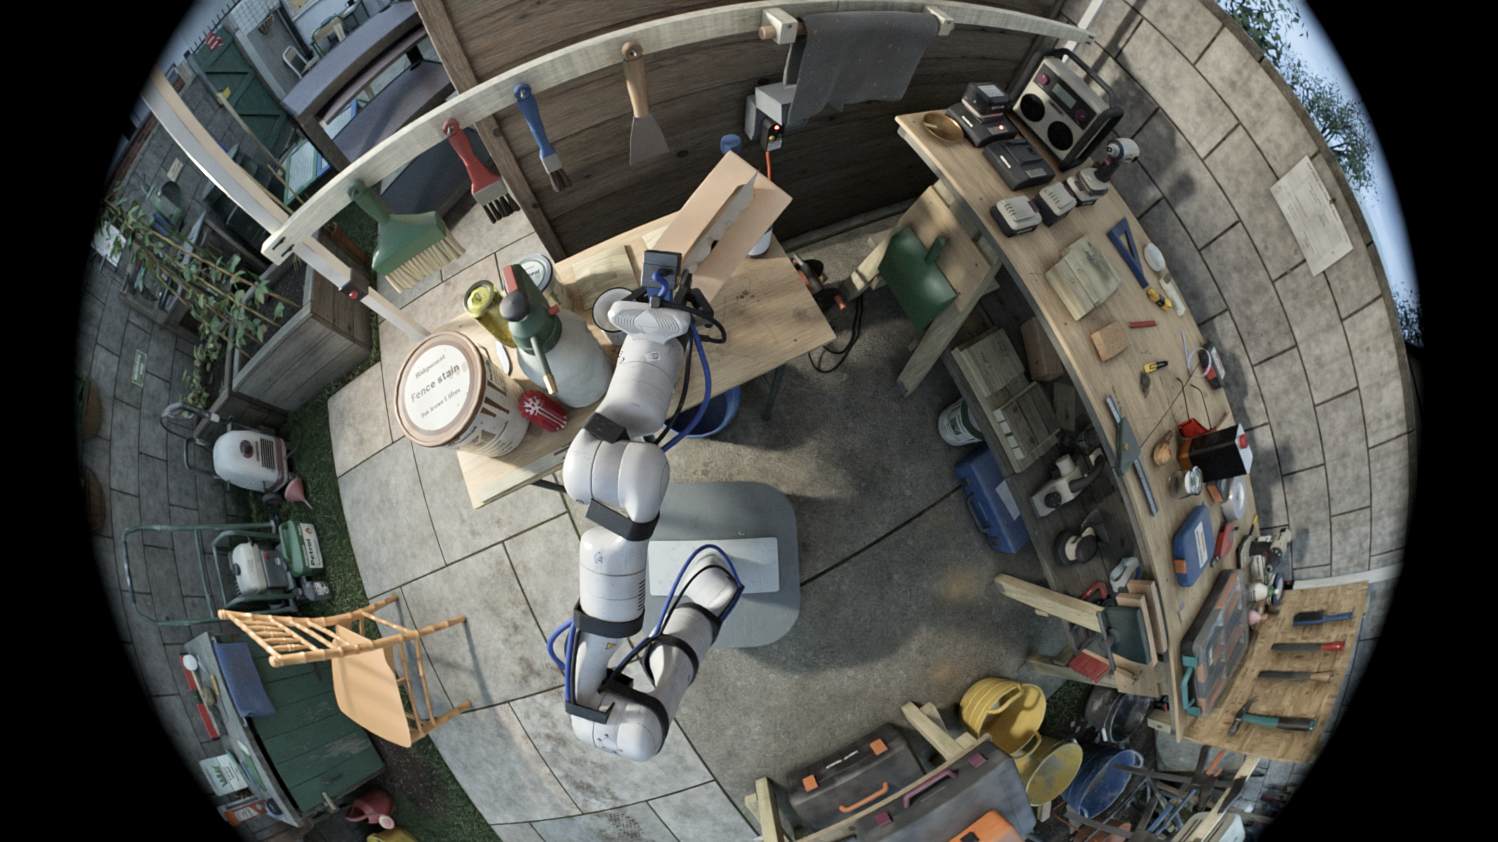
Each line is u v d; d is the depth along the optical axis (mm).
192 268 488
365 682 764
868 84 667
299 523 1140
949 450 1530
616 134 869
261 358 978
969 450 1534
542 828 984
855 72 624
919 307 1140
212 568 720
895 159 1482
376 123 1081
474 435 586
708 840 1040
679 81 805
